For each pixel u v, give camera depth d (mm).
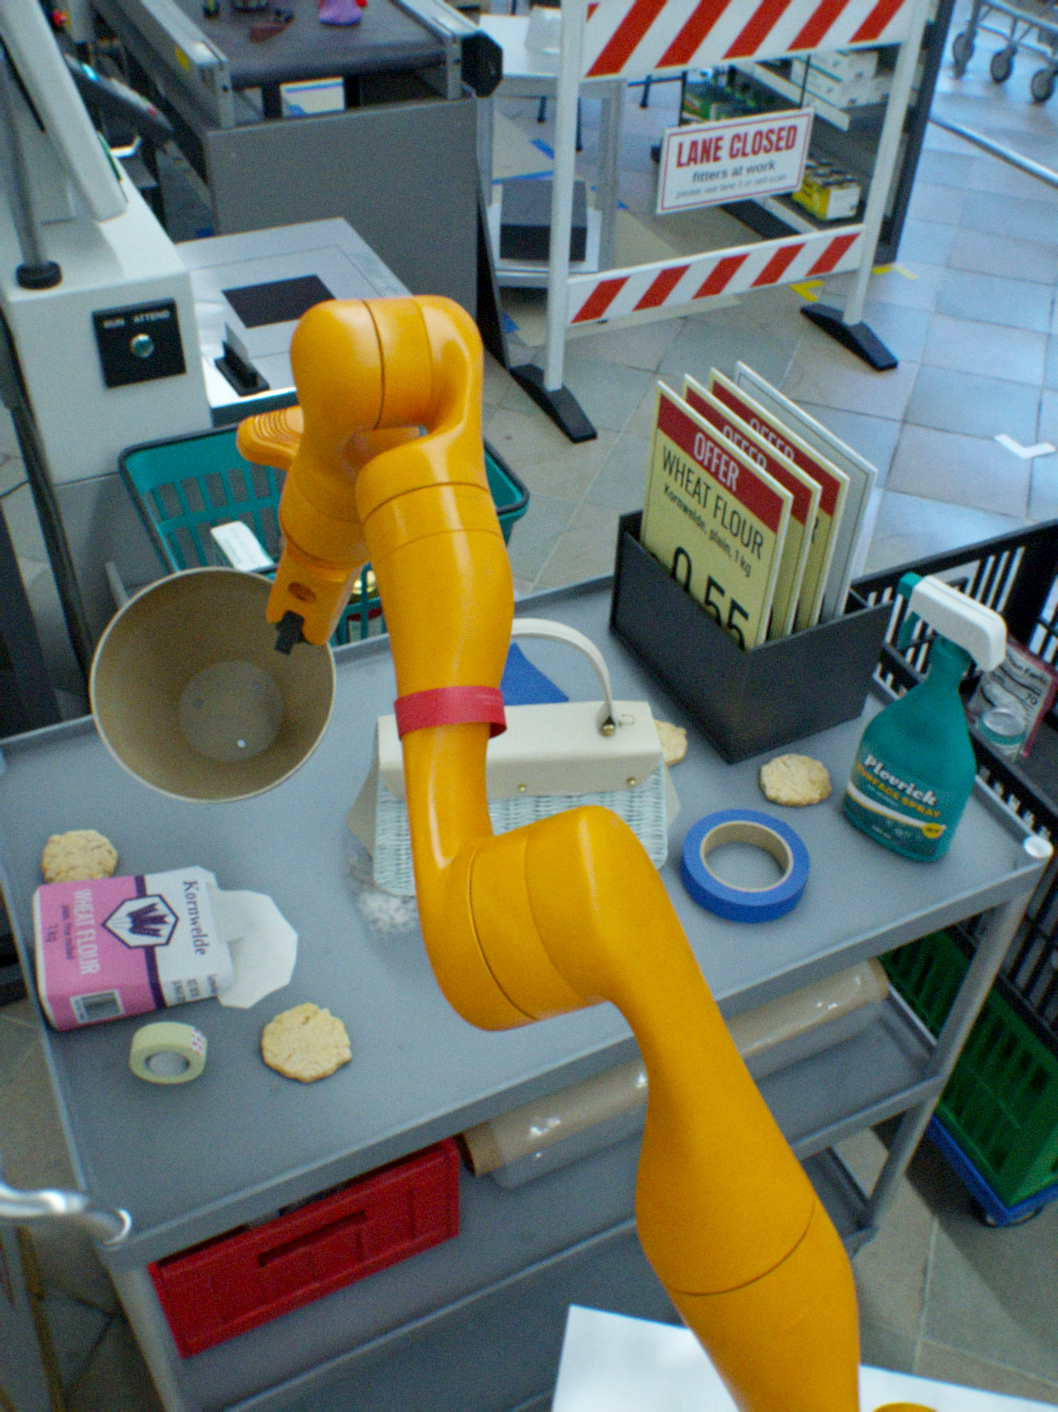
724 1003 1081
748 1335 649
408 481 671
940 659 1089
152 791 1247
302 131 2862
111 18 3362
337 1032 1050
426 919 625
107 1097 1014
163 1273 1100
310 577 873
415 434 793
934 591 1075
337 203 3000
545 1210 1327
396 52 2888
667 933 621
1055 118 5180
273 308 1939
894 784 1177
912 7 3161
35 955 1106
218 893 1112
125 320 1598
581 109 5070
